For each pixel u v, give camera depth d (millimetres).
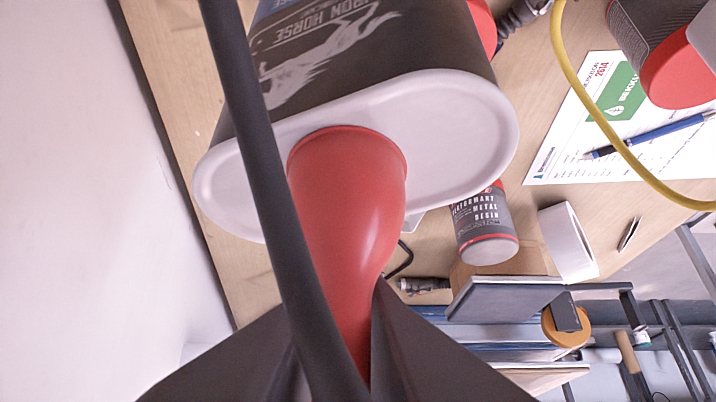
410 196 143
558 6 231
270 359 76
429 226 659
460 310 704
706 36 192
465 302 677
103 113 369
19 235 267
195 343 635
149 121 473
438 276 812
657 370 3602
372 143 119
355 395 50
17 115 262
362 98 111
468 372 74
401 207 117
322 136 120
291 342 83
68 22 313
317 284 69
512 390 69
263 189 75
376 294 111
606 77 434
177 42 379
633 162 257
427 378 71
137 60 437
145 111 461
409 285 791
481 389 69
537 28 385
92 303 359
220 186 138
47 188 293
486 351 945
